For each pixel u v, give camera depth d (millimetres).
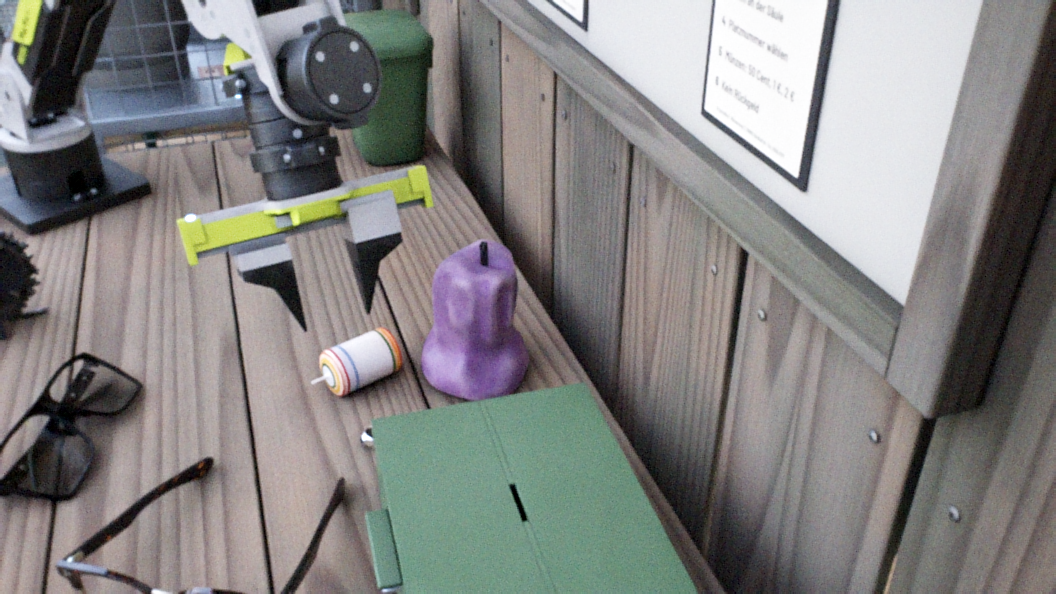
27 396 786
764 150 504
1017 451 394
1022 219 356
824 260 456
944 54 372
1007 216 352
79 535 656
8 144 1022
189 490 692
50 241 1008
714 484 696
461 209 1070
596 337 876
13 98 988
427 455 598
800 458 563
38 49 892
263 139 679
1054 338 365
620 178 754
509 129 1032
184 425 754
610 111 674
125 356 833
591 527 546
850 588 535
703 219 628
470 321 744
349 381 766
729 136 538
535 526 546
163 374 810
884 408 476
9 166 1045
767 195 515
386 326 871
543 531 543
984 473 415
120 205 1079
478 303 737
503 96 1032
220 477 703
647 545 534
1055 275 359
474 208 1072
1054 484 378
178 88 1749
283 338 855
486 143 1136
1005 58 328
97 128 1618
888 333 416
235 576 624
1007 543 409
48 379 805
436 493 569
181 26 1751
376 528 563
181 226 672
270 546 647
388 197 720
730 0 511
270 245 699
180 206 1077
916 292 393
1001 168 339
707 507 707
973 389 400
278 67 640
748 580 658
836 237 461
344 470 709
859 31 418
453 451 601
